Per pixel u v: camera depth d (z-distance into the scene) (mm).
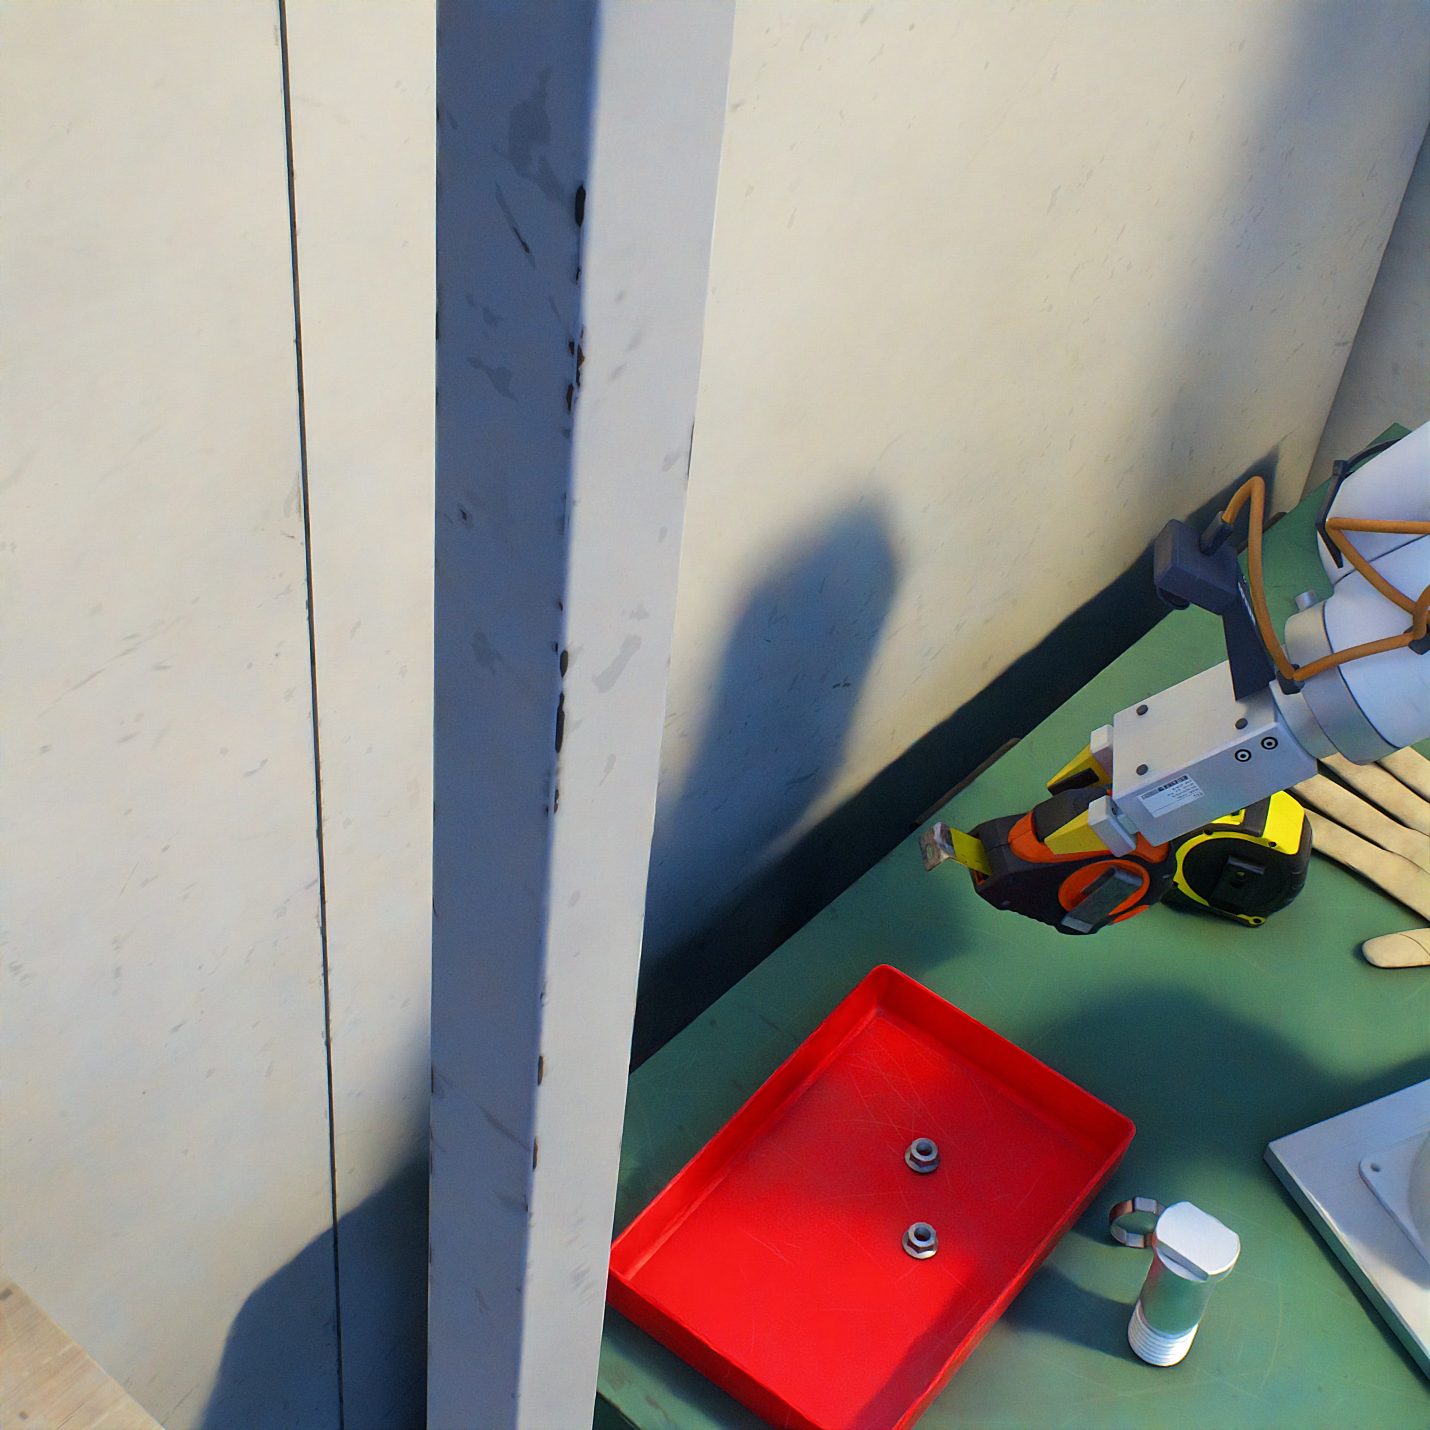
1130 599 1825
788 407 1263
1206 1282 1164
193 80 826
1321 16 1516
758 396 1232
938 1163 1295
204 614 983
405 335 986
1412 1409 1228
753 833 1522
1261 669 1179
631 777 450
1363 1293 1270
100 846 1014
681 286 374
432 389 1020
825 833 1613
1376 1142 1316
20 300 820
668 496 405
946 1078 1335
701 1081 1323
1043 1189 1292
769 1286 1240
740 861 1530
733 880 1537
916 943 1399
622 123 341
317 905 1170
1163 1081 1349
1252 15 1439
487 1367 580
